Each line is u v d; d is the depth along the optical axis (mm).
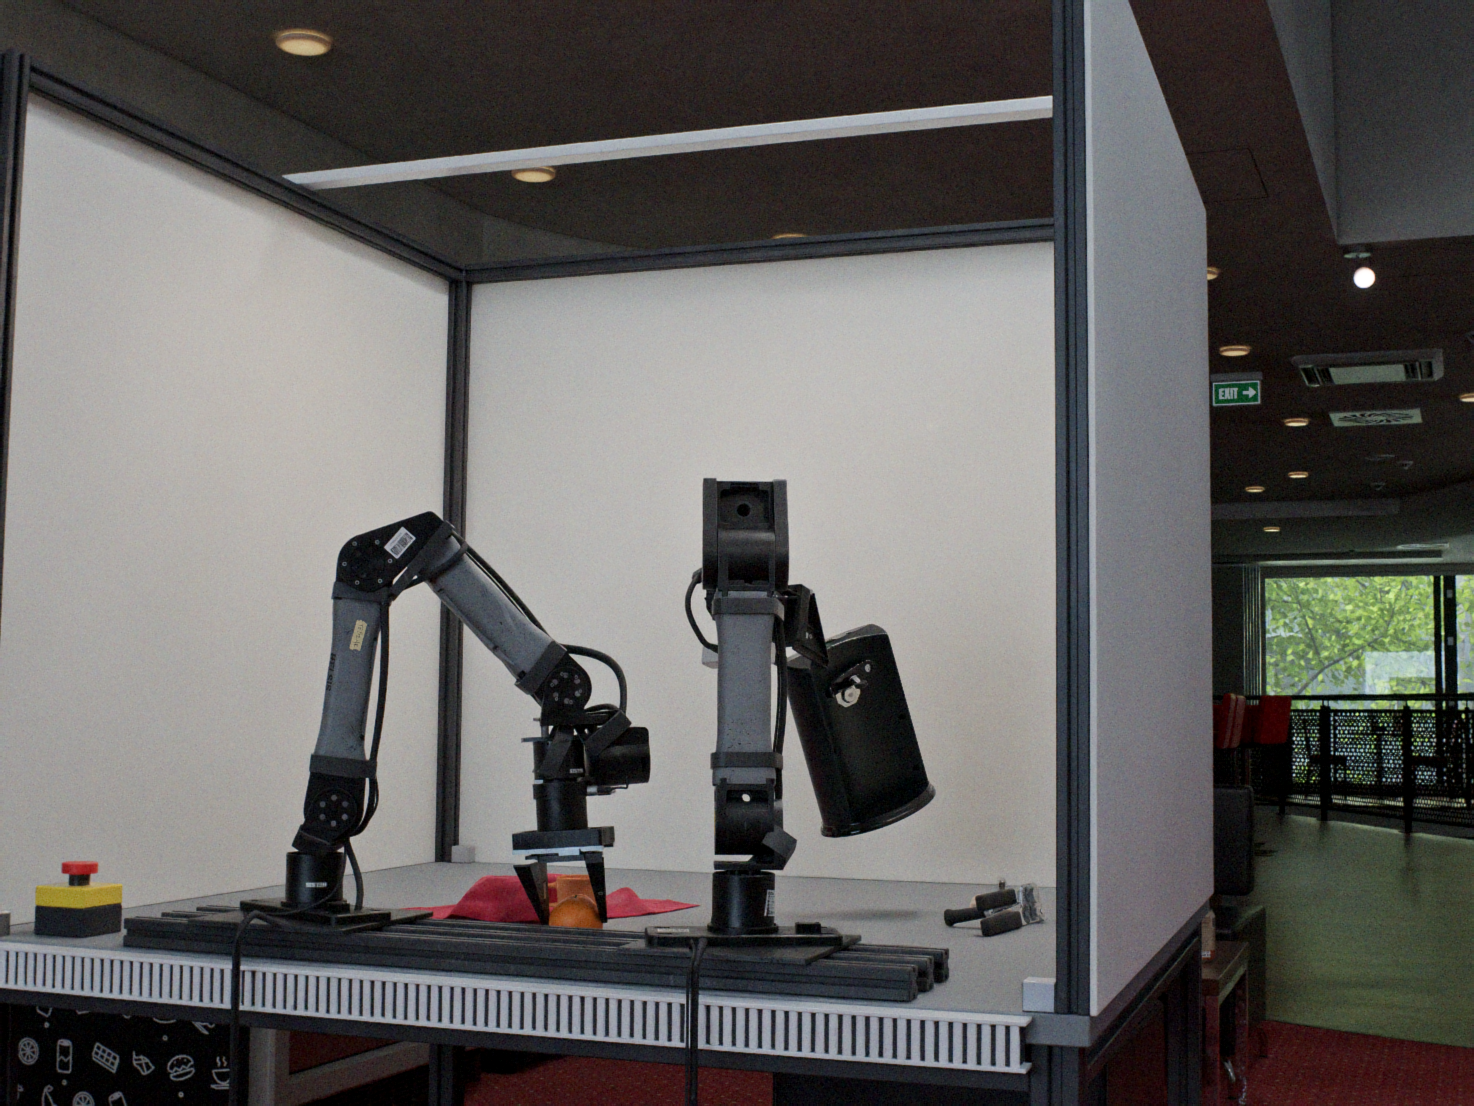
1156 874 1981
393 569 1945
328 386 2744
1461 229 6760
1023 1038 1572
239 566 2521
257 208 2575
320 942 1844
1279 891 9867
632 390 3004
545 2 4626
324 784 1925
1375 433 11641
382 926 1893
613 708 2019
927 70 5096
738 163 6004
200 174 2449
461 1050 2982
